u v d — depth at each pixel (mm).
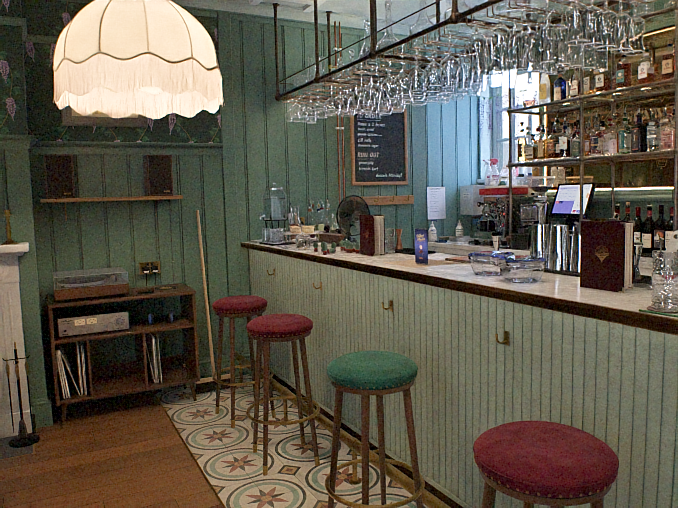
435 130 5155
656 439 1490
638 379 1529
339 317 3097
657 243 3553
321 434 3254
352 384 1969
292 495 2580
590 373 1670
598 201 4268
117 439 3235
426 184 5151
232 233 4294
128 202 3942
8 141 3247
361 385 1956
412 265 2591
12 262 3238
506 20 2353
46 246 3705
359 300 2887
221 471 2828
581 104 3853
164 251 4077
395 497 2538
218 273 4279
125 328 3614
